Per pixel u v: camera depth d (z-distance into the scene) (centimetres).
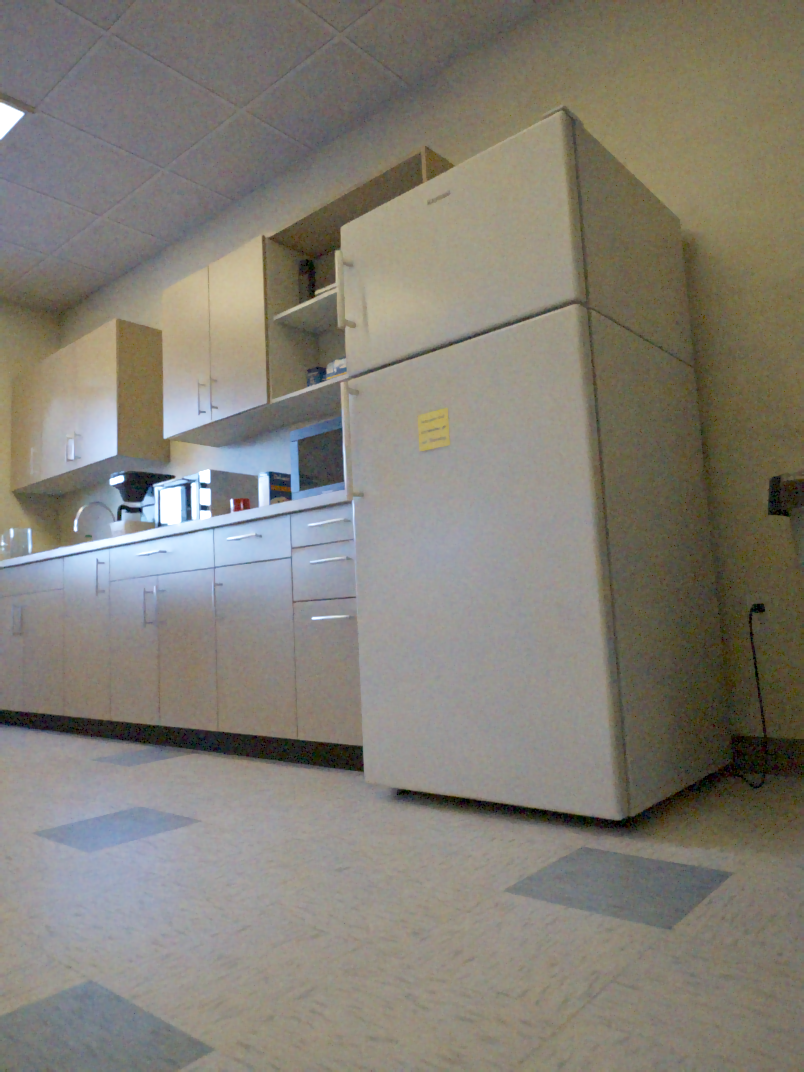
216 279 350.8
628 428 187.3
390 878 145.1
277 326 329.5
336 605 246.7
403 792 213.0
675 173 242.6
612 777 162.6
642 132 250.7
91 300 499.2
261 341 326.2
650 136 248.8
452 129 304.4
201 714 292.0
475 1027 91.6
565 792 169.6
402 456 207.0
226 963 112.3
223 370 343.3
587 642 168.1
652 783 174.7
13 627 399.5
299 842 171.6
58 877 155.7
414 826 179.8
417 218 208.1
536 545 177.9
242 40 288.7
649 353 203.4
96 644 348.2
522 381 182.9
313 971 108.3
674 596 197.3
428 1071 83.3
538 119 277.8
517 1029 90.7
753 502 221.6
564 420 174.9
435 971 106.4
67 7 269.6
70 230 418.9
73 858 168.2
